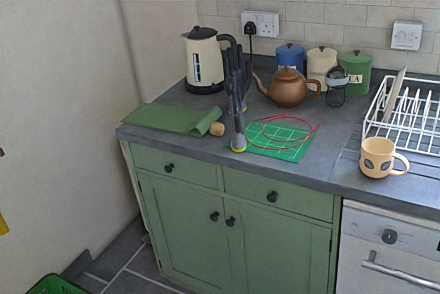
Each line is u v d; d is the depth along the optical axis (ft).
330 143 4.164
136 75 7.130
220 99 5.163
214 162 4.263
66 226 6.437
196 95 5.314
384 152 3.751
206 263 5.558
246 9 5.440
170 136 4.555
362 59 4.690
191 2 5.822
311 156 4.014
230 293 5.615
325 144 4.158
